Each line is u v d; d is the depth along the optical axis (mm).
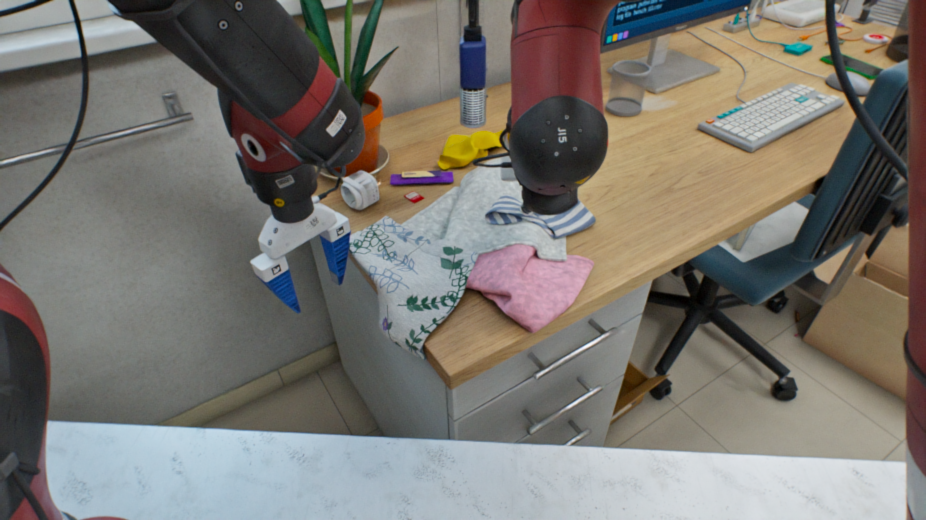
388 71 1219
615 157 1097
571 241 899
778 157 1086
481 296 806
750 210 955
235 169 1150
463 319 772
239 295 1334
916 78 162
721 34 1605
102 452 683
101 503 634
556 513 616
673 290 1857
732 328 1565
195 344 1343
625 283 827
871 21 1668
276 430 1478
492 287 763
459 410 829
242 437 696
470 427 880
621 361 1079
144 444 691
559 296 773
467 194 943
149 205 1093
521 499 629
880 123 898
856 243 1157
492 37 1321
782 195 987
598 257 868
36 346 395
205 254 1221
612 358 1045
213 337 1361
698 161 1080
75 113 937
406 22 1177
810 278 1332
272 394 1566
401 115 1254
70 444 692
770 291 1201
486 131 1101
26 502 385
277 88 454
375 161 1052
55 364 1171
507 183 977
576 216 914
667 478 645
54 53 828
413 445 683
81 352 1188
